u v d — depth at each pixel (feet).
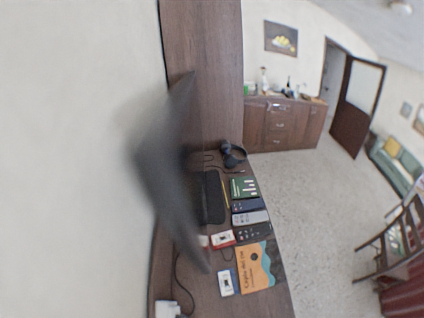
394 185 3.118
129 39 0.775
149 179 0.265
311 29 3.458
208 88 2.299
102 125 0.644
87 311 0.224
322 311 1.522
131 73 0.946
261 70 5.102
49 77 0.190
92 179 0.548
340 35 3.021
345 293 1.528
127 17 0.624
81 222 0.413
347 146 6.238
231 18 1.440
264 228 1.651
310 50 4.296
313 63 4.758
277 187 5.112
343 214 3.506
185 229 0.418
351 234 2.800
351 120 5.424
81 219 0.418
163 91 2.010
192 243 0.507
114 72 0.690
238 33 1.629
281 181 5.311
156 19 1.299
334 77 8.071
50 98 0.228
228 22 1.494
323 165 5.704
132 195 0.990
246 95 5.002
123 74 0.817
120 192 0.823
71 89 0.341
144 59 1.176
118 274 0.570
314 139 6.372
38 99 0.166
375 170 4.606
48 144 0.253
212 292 1.175
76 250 0.330
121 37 0.650
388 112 3.379
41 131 0.210
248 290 1.133
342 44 3.359
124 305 0.487
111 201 0.703
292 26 3.635
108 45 0.533
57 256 0.214
